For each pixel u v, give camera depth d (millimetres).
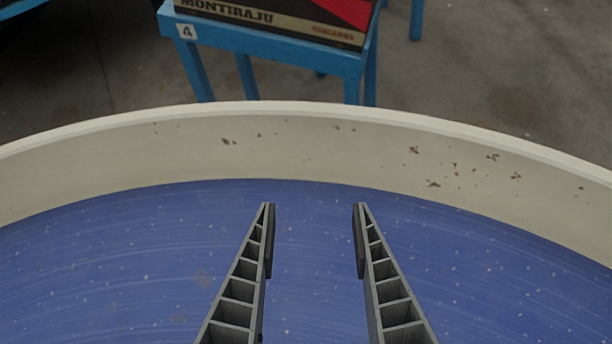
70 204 773
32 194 750
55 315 660
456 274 636
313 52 1171
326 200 725
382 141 672
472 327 593
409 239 674
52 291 683
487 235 663
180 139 725
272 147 723
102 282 684
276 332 618
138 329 638
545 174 598
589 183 571
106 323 647
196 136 720
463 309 607
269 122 693
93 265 702
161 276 681
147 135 718
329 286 647
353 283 645
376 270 162
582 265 620
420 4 1923
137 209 752
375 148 684
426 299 621
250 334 134
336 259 668
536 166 598
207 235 712
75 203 773
